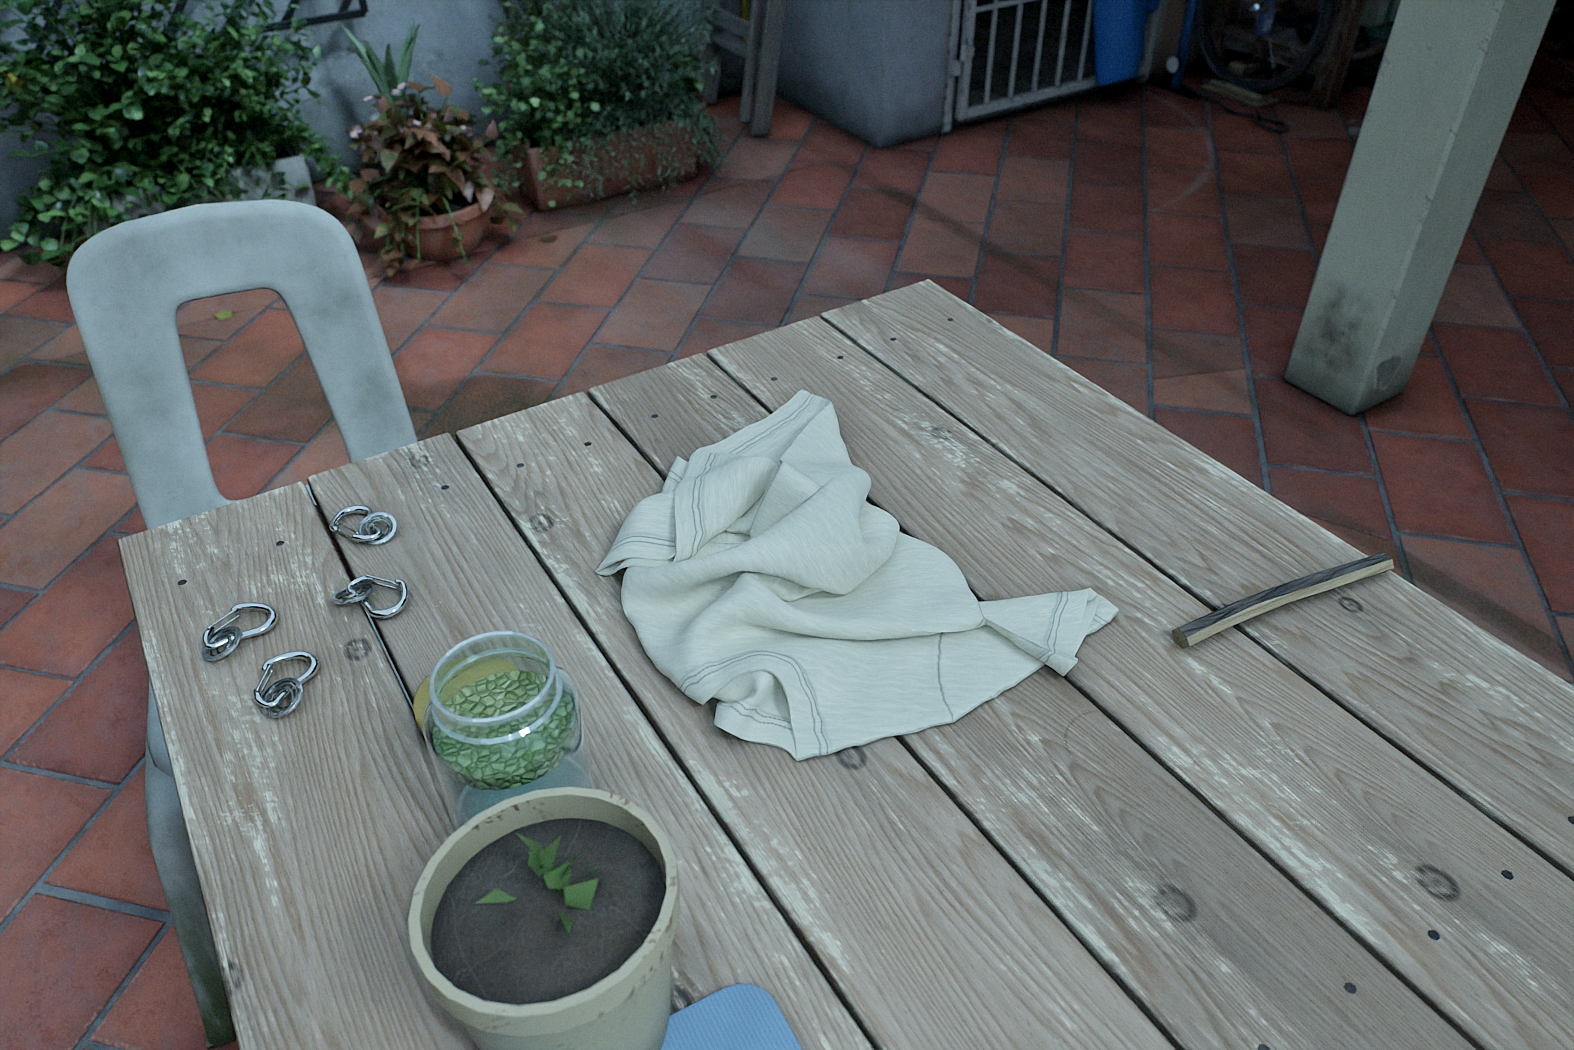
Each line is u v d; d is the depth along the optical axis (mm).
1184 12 4239
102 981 1522
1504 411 2534
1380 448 2432
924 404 1140
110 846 1690
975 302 2970
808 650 838
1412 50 2132
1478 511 2259
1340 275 2424
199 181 3092
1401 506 2276
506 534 988
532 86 3284
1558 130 3857
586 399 1156
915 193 3535
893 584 909
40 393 2689
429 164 3055
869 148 3826
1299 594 898
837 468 982
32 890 1637
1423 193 2208
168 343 1415
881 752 793
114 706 1909
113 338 1388
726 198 3519
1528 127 3885
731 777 778
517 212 3462
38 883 1646
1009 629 862
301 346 2844
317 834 747
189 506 1502
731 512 950
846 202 3481
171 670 866
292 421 2579
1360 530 2220
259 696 831
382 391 1526
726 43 3933
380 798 769
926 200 3484
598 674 856
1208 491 1021
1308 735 800
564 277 3118
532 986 541
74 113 2924
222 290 1416
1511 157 3680
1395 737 797
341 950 682
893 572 920
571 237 3317
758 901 704
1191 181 3566
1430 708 817
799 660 824
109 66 2863
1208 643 872
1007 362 1200
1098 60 3977
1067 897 702
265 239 1411
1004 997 652
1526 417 2514
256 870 727
